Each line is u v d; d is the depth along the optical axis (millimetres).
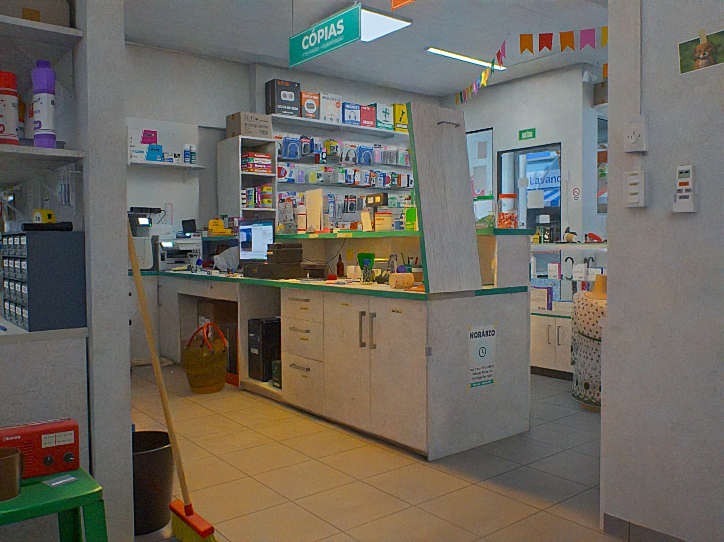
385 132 7317
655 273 2014
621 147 2093
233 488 2591
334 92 7135
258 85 6526
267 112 6484
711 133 1868
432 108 2979
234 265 5171
